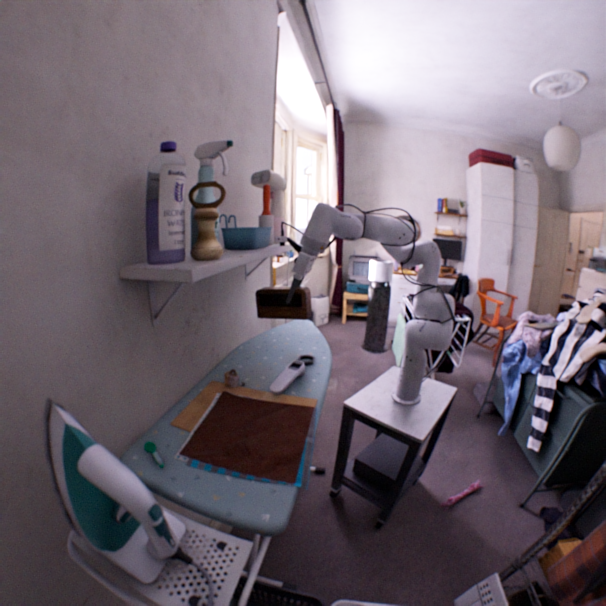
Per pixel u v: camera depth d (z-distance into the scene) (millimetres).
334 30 1420
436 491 997
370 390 977
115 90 313
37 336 255
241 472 387
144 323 510
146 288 513
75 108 253
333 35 1488
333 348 2859
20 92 168
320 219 691
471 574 539
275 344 951
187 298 674
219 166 753
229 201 853
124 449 410
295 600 465
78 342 334
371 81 2222
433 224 3507
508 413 1153
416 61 1687
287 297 749
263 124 1041
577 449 639
